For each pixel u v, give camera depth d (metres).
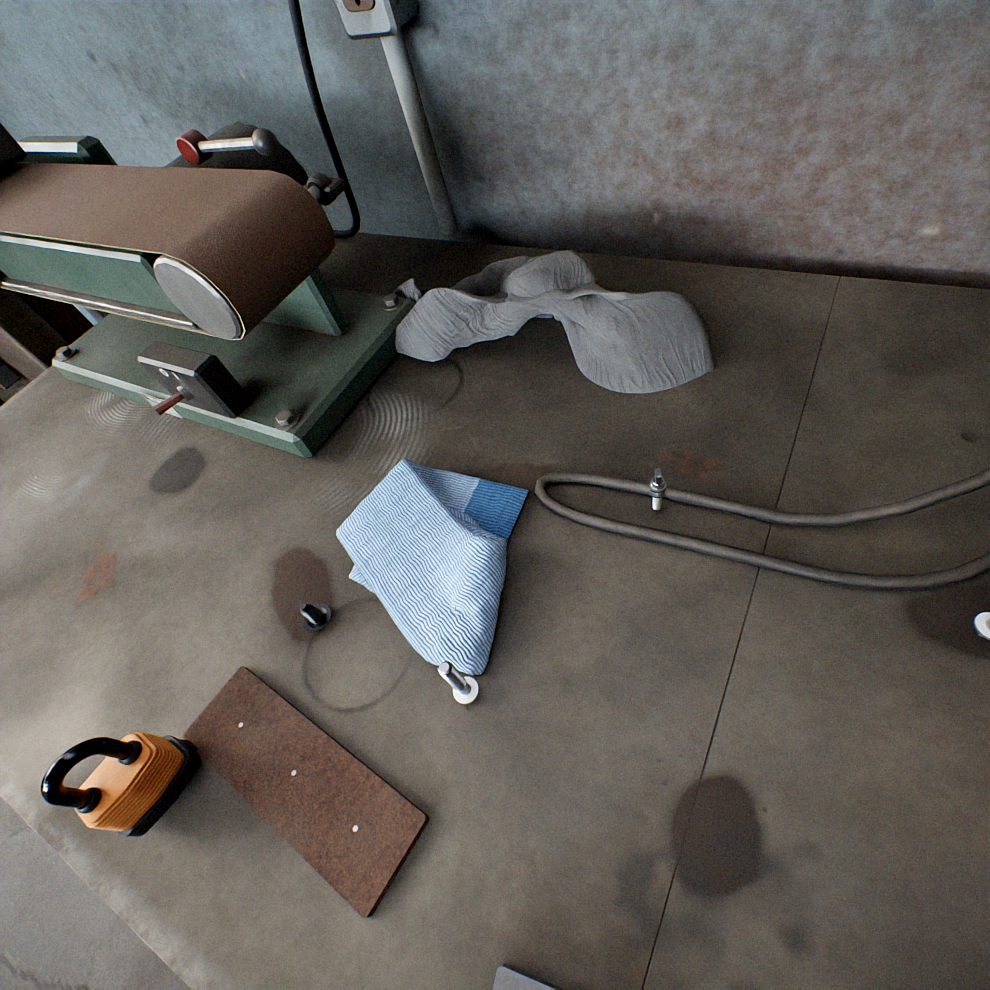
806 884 0.239
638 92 0.455
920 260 0.459
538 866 0.262
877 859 0.240
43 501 0.498
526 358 0.483
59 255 0.410
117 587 0.419
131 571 0.426
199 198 0.368
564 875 0.258
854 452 0.362
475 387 0.474
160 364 0.441
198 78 0.653
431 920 0.258
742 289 0.481
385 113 0.577
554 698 0.307
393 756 0.306
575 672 0.313
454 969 0.246
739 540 0.341
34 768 0.344
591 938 0.243
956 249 0.441
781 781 0.263
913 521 0.327
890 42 0.365
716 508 0.353
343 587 0.379
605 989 0.232
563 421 0.430
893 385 0.388
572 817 0.272
